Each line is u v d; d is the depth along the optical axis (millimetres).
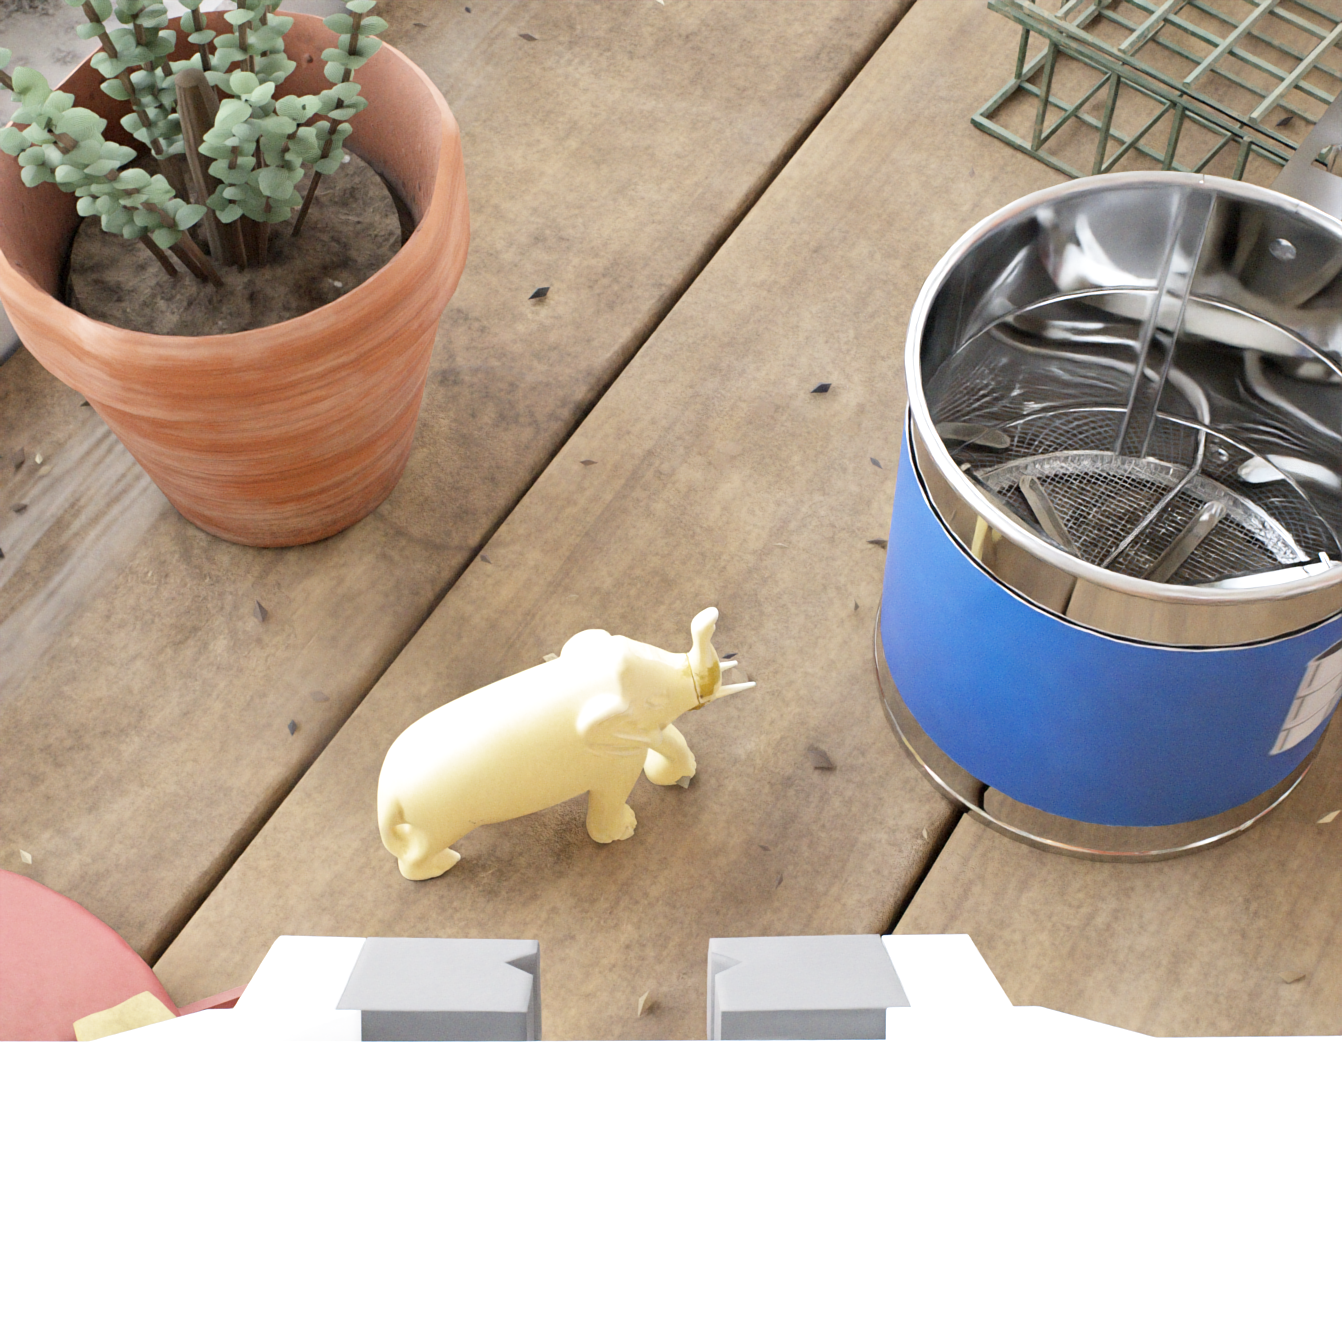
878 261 552
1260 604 383
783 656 488
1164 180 431
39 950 421
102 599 497
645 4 604
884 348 536
